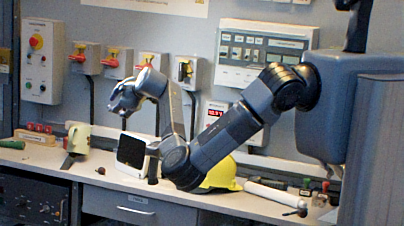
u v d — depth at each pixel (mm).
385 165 2254
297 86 2239
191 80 3441
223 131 2292
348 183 2284
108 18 3638
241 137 2308
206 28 3431
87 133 3544
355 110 2235
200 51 3468
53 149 3755
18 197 3548
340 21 3168
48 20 3706
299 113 2366
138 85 2672
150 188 3244
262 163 3418
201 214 3180
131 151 3399
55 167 3449
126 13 3590
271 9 3283
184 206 3171
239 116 2274
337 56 2233
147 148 3232
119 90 2781
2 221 4249
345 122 2293
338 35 3184
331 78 2241
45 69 3756
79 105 3819
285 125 3368
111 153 3764
